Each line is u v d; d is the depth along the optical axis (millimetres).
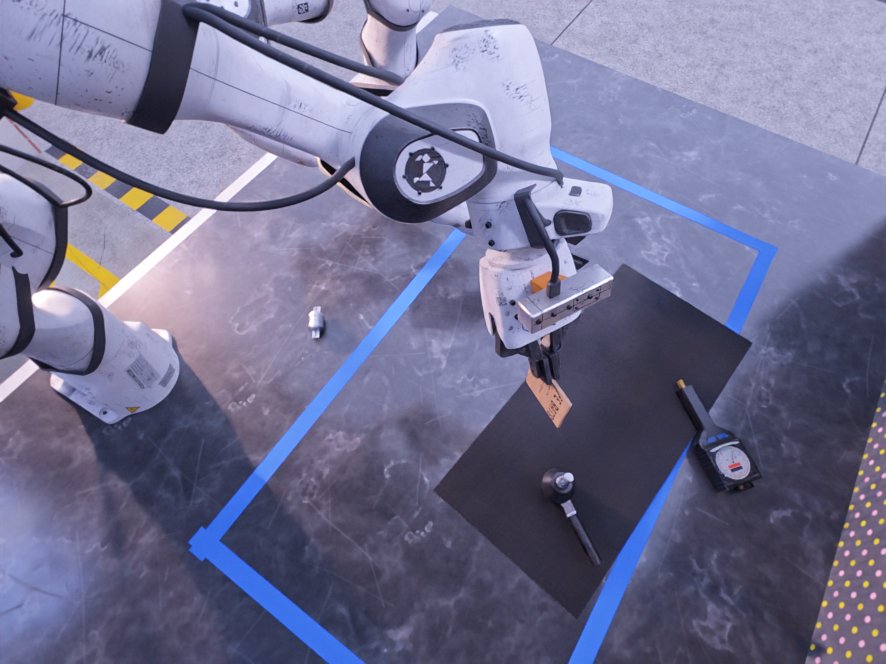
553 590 709
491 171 379
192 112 364
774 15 2530
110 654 675
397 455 799
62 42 262
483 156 367
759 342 892
